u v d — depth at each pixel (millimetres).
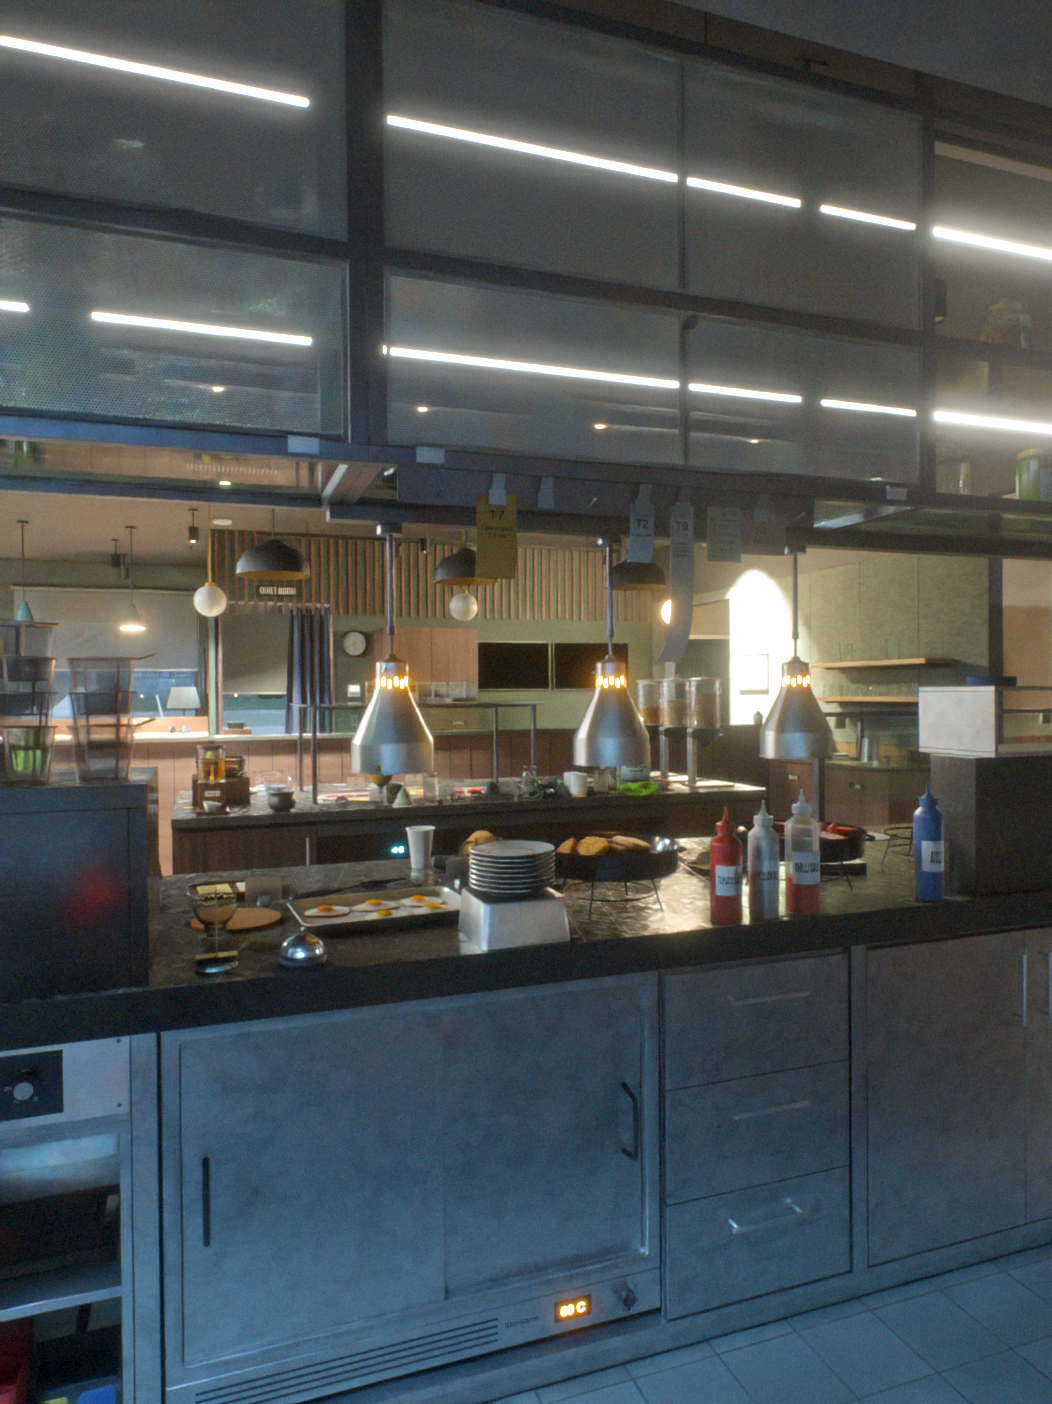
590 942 1782
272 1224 1628
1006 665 5828
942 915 2077
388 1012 1690
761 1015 1944
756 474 1770
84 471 6326
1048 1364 1877
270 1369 1624
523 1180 1808
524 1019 1806
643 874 1903
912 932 2048
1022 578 5869
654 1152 1880
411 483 1543
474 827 4234
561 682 9690
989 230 3106
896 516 2190
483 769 6348
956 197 2895
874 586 6754
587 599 9848
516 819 4102
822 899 2120
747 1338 1960
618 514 1674
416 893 2157
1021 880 2183
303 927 1656
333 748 6000
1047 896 2184
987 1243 2154
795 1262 1977
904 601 6467
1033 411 5143
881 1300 2078
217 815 3692
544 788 4276
